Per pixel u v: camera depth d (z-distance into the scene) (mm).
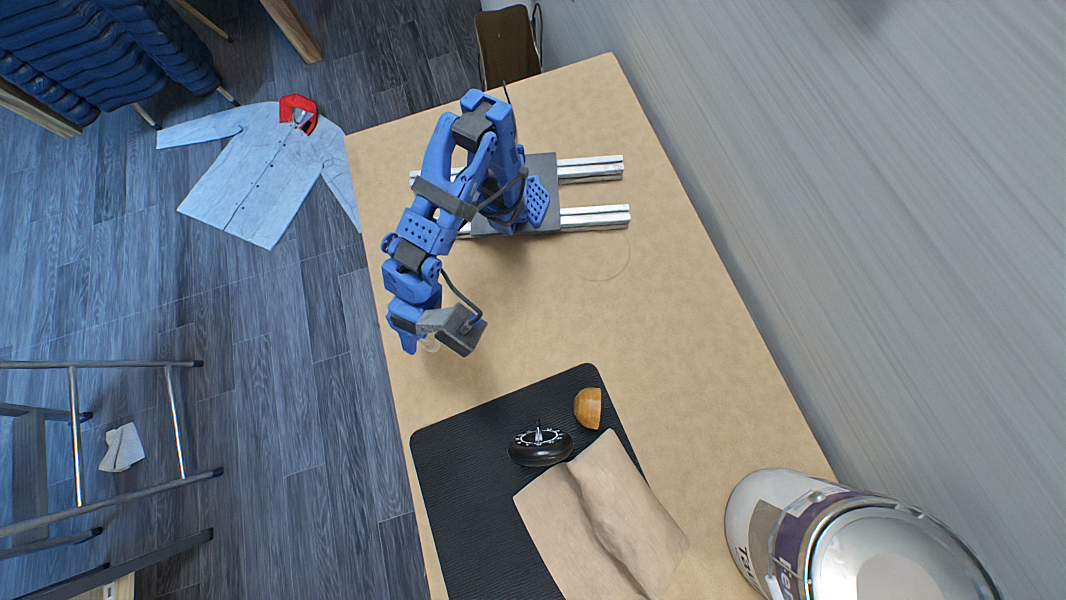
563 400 529
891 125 306
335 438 1282
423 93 1701
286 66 1823
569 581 461
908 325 344
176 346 1435
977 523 342
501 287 591
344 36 1850
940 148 279
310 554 1184
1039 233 243
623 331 554
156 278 1532
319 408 1317
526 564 474
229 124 1723
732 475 487
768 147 438
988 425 307
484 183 460
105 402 1393
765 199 469
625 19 666
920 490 387
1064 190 227
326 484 1241
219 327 1443
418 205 360
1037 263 248
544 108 686
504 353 559
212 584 1183
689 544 464
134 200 1660
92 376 1428
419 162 675
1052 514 285
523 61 1327
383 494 1217
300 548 1191
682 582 458
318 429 1296
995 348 285
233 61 1864
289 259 1505
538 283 587
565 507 487
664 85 610
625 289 572
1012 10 225
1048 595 306
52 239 1634
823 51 340
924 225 305
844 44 321
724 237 580
